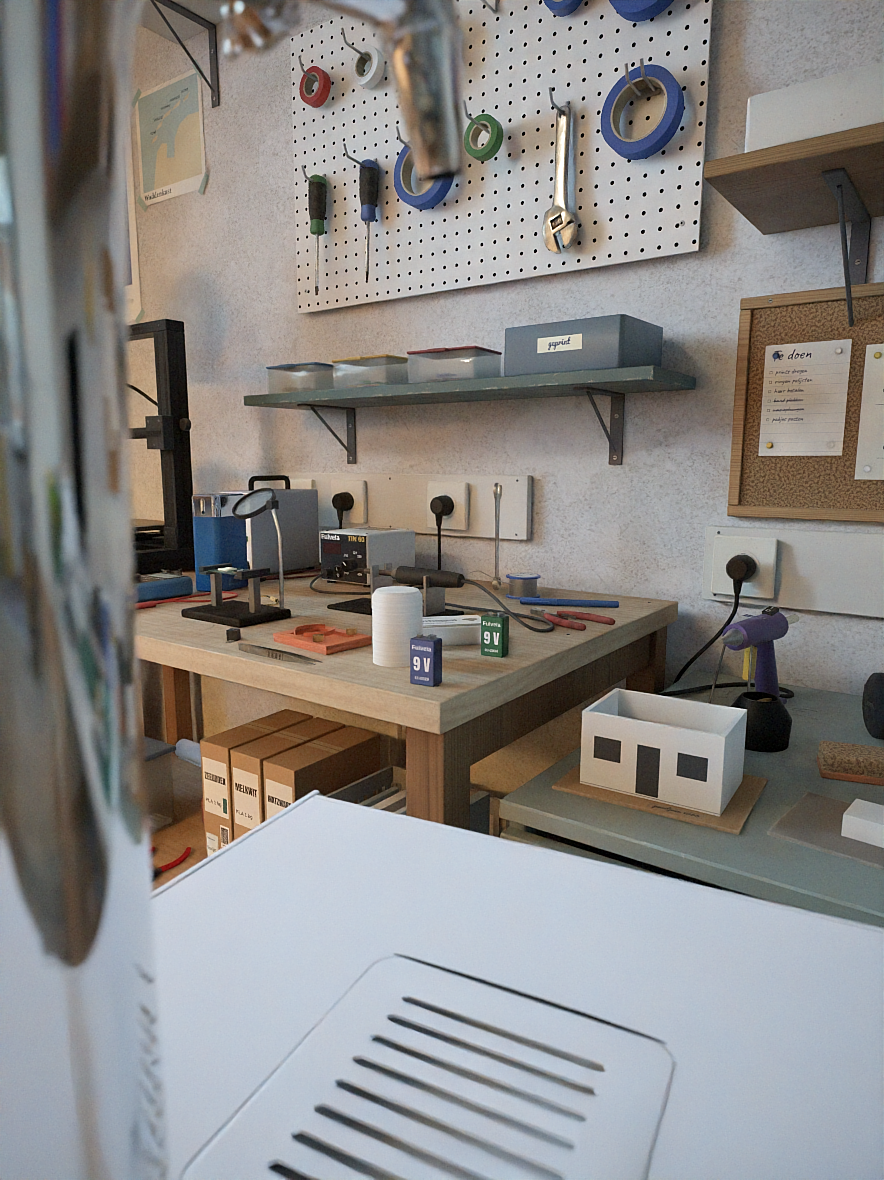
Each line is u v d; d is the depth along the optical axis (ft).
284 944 1.044
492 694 2.424
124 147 0.383
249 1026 0.892
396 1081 0.813
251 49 0.529
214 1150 0.731
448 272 4.335
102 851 0.399
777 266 3.420
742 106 3.417
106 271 0.371
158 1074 0.460
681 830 2.126
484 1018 0.905
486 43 4.013
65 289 0.349
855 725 2.979
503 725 2.633
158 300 5.998
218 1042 0.867
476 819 3.541
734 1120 0.765
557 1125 0.760
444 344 4.504
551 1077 0.889
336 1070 0.828
